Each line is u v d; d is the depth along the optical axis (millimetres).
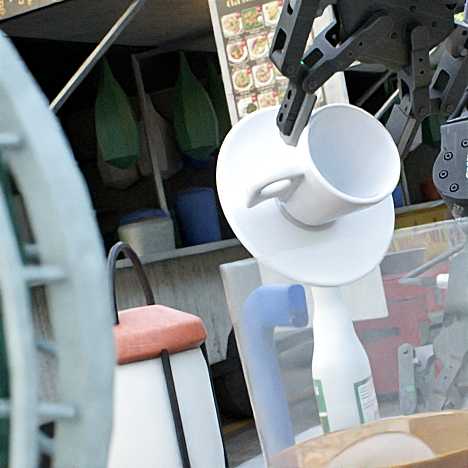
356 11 752
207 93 6043
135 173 7602
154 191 7784
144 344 793
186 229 6448
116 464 809
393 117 824
